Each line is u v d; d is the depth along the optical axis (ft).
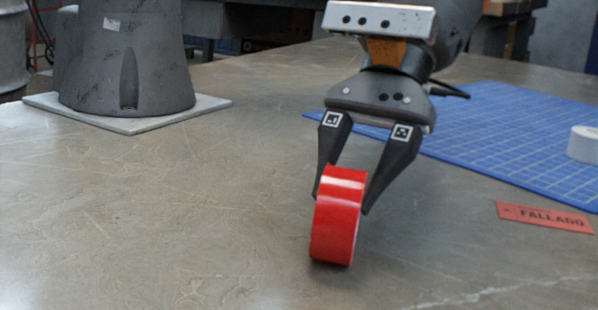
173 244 1.756
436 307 1.461
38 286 1.529
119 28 2.919
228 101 3.314
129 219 1.912
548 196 2.114
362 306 1.469
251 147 2.639
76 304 1.455
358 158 2.520
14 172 2.297
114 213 1.954
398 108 1.684
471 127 2.963
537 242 1.782
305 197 2.113
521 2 5.577
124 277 1.576
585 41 10.785
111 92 2.954
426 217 1.967
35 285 1.533
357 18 1.629
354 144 2.702
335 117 1.799
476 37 5.470
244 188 2.182
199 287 1.538
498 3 5.121
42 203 2.022
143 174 2.298
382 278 1.596
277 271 1.623
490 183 2.262
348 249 1.538
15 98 6.035
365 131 2.866
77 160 2.439
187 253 1.706
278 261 1.675
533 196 2.136
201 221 1.909
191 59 17.680
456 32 1.716
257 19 8.142
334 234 1.539
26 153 2.512
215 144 2.671
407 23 1.540
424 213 1.998
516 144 2.708
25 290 1.511
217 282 1.563
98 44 2.973
